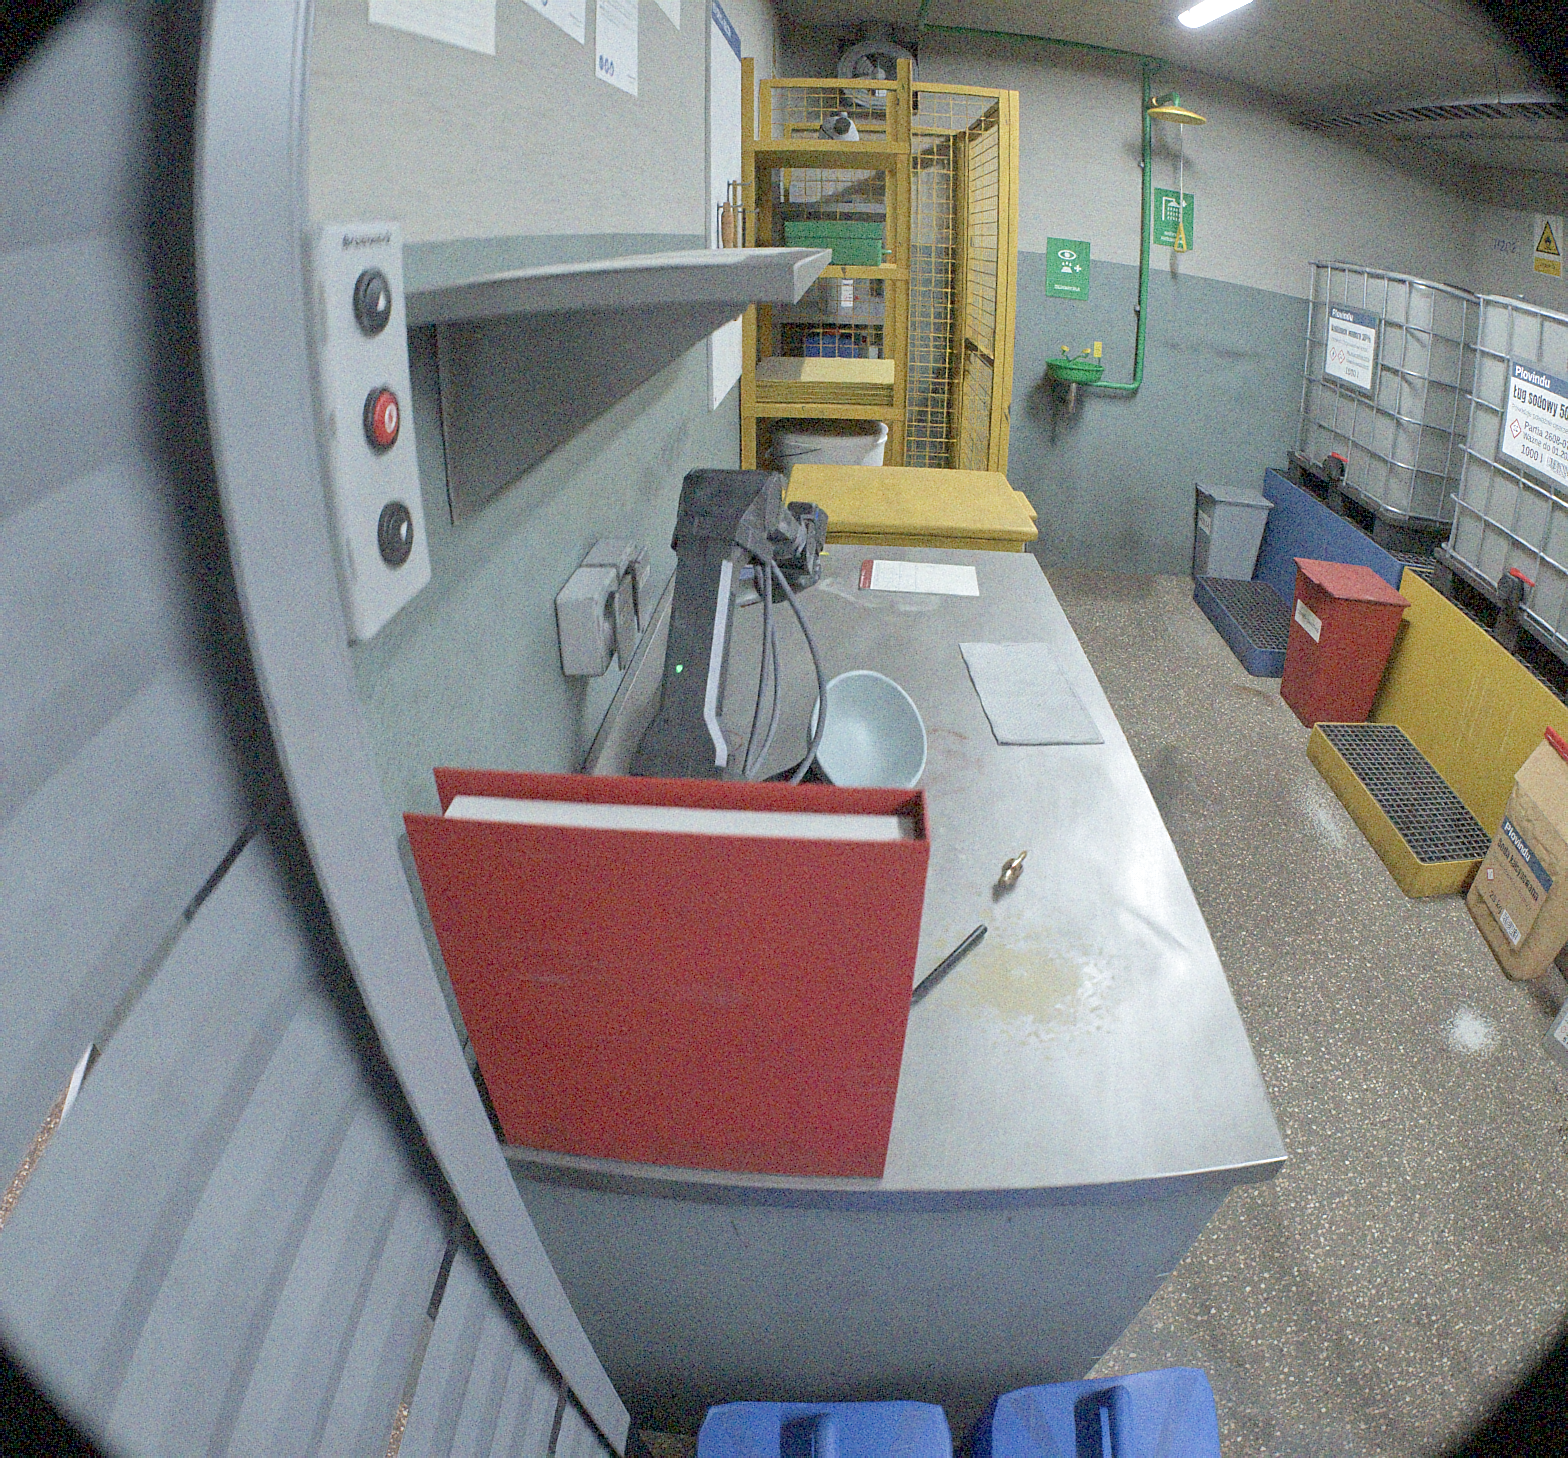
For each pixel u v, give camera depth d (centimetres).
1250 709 306.8
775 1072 56.3
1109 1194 61.1
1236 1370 107.1
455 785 52.9
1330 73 235.9
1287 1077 164.4
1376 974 187.3
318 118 34.3
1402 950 193.2
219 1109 26.9
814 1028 53.9
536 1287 51.1
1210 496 381.5
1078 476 405.9
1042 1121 66.0
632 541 98.9
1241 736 290.1
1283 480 371.0
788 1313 76.6
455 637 62.4
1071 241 351.7
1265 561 396.6
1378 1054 165.0
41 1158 17.3
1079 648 141.7
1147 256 344.4
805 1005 52.9
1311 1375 101.7
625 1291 76.6
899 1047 54.3
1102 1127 64.9
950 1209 62.4
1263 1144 60.9
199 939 27.7
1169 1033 73.1
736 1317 77.9
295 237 24.1
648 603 100.2
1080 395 387.0
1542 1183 119.9
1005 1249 67.9
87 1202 18.4
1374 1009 177.3
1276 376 369.6
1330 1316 111.5
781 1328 78.8
